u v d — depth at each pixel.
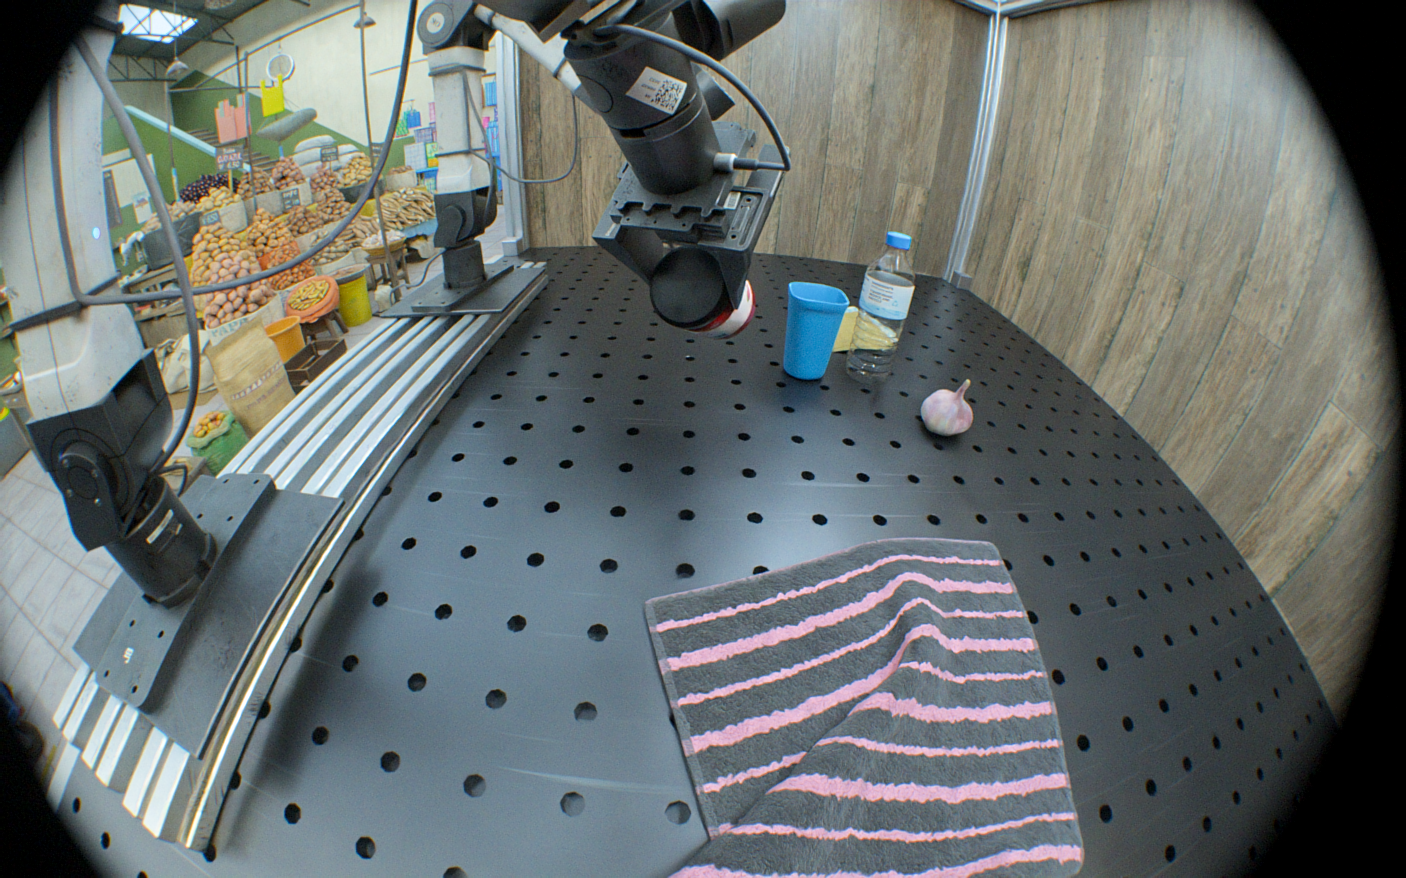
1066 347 0.617
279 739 0.160
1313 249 0.134
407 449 0.367
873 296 0.439
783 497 0.348
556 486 0.349
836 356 0.558
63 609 0.693
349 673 0.205
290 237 2.846
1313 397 0.164
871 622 0.252
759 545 0.309
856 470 0.377
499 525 0.313
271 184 2.937
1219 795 0.097
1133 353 0.462
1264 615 0.190
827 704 0.211
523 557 0.291
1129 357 0.471
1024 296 0.726
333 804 0.142
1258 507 0.241
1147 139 0.346
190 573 0.168
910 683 0.196
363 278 2.836
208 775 0.116
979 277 0.880
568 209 0.940
